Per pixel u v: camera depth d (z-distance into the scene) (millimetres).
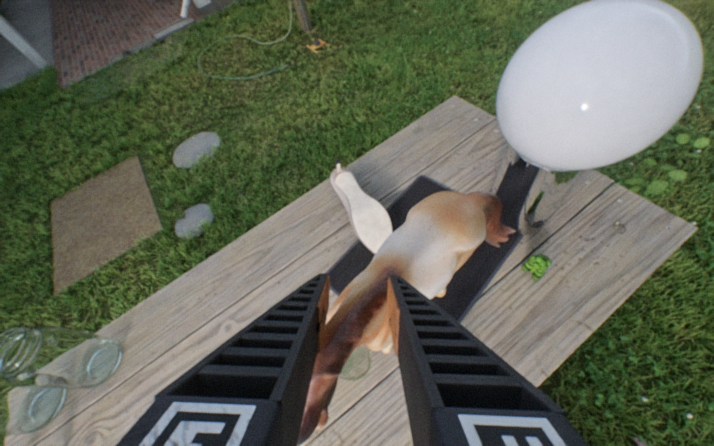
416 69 2182
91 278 1645
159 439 53
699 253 1137
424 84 2061
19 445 527
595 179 599
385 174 709
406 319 102
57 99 3050
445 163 693
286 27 2985
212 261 665
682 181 1311
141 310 630
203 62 2868
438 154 712
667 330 1058
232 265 649
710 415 910
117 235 1827
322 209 687
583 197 582
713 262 1142
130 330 609
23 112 3036
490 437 55
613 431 937
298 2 2648
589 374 1005
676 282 1117
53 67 3502
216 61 2860
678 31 276
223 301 606
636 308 1112
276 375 72
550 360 449
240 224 1696
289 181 1809
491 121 742
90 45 3766
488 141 705
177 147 2212
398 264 173
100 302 1583
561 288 500
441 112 789
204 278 645
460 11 2468
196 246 1621
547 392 1027
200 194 1863
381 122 1908
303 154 1917
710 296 1074
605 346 1046
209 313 597
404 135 768
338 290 568
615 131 307
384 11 2779
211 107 2432
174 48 3194
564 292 496
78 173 2264
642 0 292
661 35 275
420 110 1936
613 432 941
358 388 476
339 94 2153
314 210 690
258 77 2534
